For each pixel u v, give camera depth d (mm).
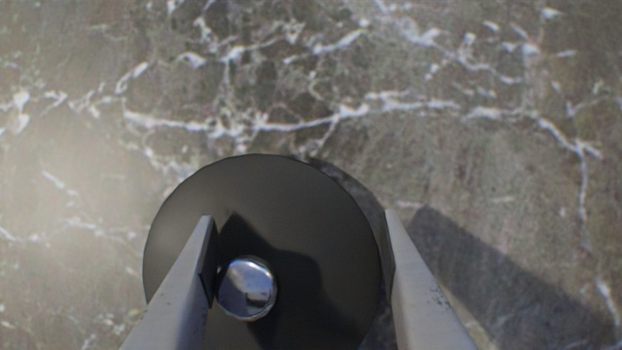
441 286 187
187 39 201
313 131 194
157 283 183
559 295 182
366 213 191
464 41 190
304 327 176
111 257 200
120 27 204
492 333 184
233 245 179
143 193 200
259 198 180
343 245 177
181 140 199
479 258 186
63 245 202
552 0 187
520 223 185
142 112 201
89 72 205
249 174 182
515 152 186
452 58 190
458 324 124
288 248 177
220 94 198
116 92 203
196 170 198
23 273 204
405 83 191
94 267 200
